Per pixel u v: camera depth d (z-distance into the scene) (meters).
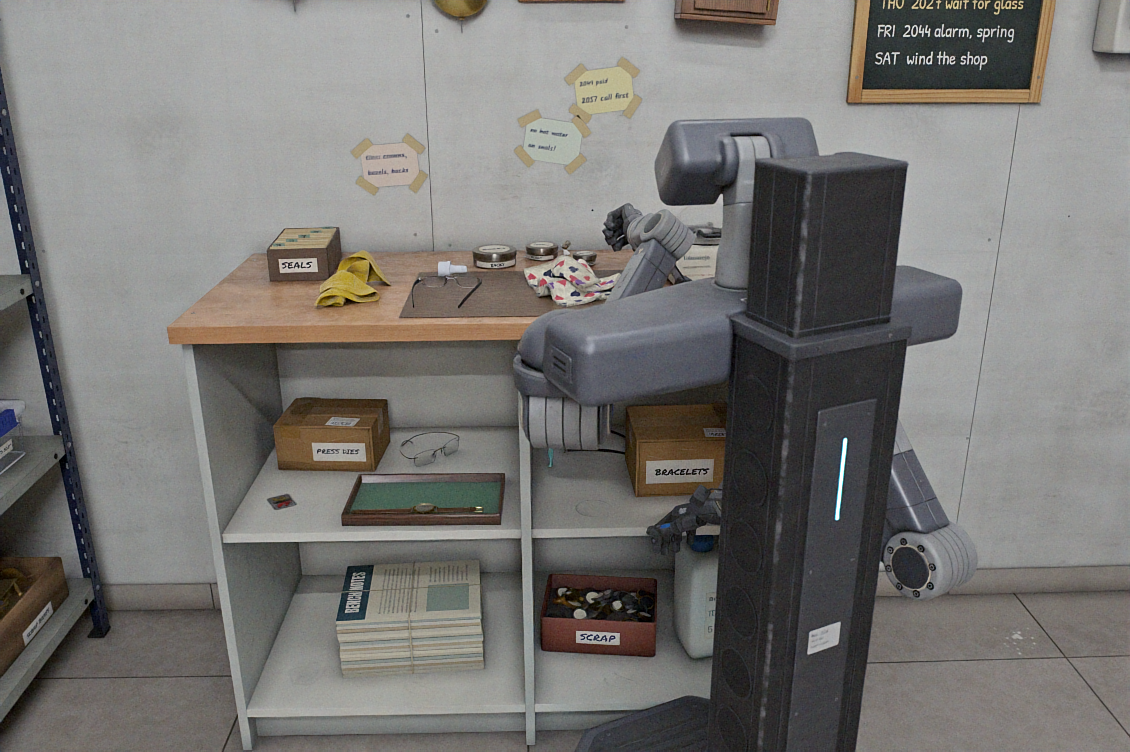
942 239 2.083
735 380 1.081
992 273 2.112
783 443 1.018
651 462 1.840
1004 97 1.965
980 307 2.139
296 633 2.090
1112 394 2.220
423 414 2.174
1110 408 2.232
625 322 1.039
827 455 1.044
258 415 1.973
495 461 2.016
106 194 2.002
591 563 2.319
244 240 2.043
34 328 2.012
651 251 1.522
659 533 1.627
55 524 2.264
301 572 2.303
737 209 1.123
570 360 1.009
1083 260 2.107
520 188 2.021
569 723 1.940
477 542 2.291
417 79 1.940
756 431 1.058
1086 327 2.162
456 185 2.015
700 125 1.120
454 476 1.913
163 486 2.237
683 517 1.594
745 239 1.132
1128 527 2.345
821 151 2.011
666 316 1.059
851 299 1.012
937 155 2.020
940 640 2.216
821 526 1.075
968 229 2.077
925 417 2.228
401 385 2.149
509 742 1.914
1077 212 2.070
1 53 1.900
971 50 1.940
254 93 1.941
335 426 1.940
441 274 1.832
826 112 1.984
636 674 1.957
